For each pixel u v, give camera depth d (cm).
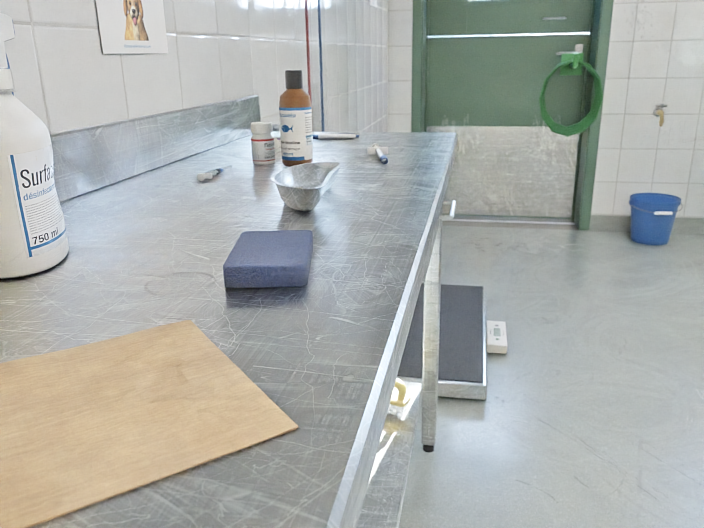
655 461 169.1
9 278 55.2
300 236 59.1
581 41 376.7
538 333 247.2
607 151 370.4
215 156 121.2
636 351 230.9
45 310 48.0
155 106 110.3
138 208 80.2
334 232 67.6
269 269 51.2
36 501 27.0
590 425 185.9
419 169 103.5
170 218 74.8
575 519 148.7
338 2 244.7
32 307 48.6
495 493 158.0
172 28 115.1
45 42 81.9
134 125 101.1
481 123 403.0
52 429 32.2
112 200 85.0
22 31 77.7
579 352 231.0
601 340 240.2
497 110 398.6
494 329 240.0
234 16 143.4
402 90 382.3
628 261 329.3
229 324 44.8
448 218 119.7
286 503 26.8
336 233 67.2
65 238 60.4
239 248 55.7
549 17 372.2
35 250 55.3
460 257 340.8
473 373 203.0
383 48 360.9
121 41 98.5
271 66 170.2
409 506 154.0
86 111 91.1
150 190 91.0
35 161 54.5
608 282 300.0
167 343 41.1
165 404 34.4
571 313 265.4
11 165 52.4
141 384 36.5
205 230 69.4
